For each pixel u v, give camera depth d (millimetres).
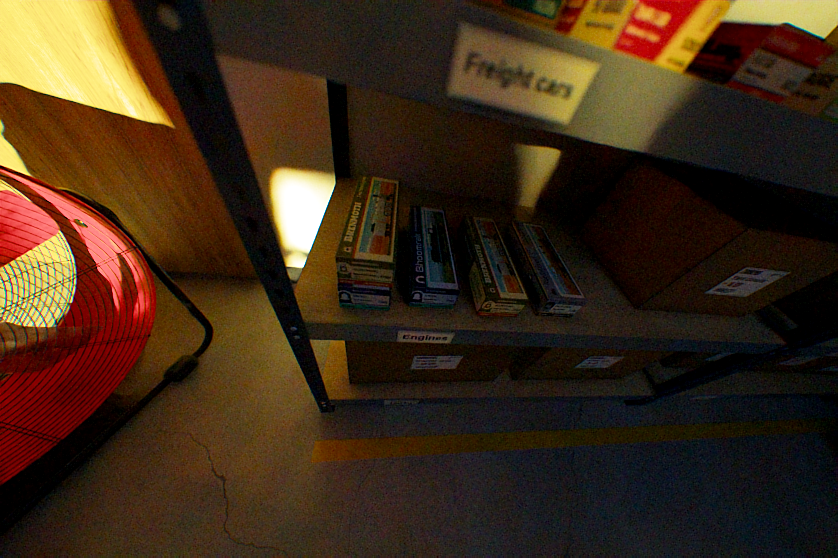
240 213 242
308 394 790
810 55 206
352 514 631
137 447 632
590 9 217
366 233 394
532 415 891
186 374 733
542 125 204
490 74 174
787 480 925
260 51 160
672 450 911
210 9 145
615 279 643
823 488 933
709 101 200
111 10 469
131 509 564
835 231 512
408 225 590
